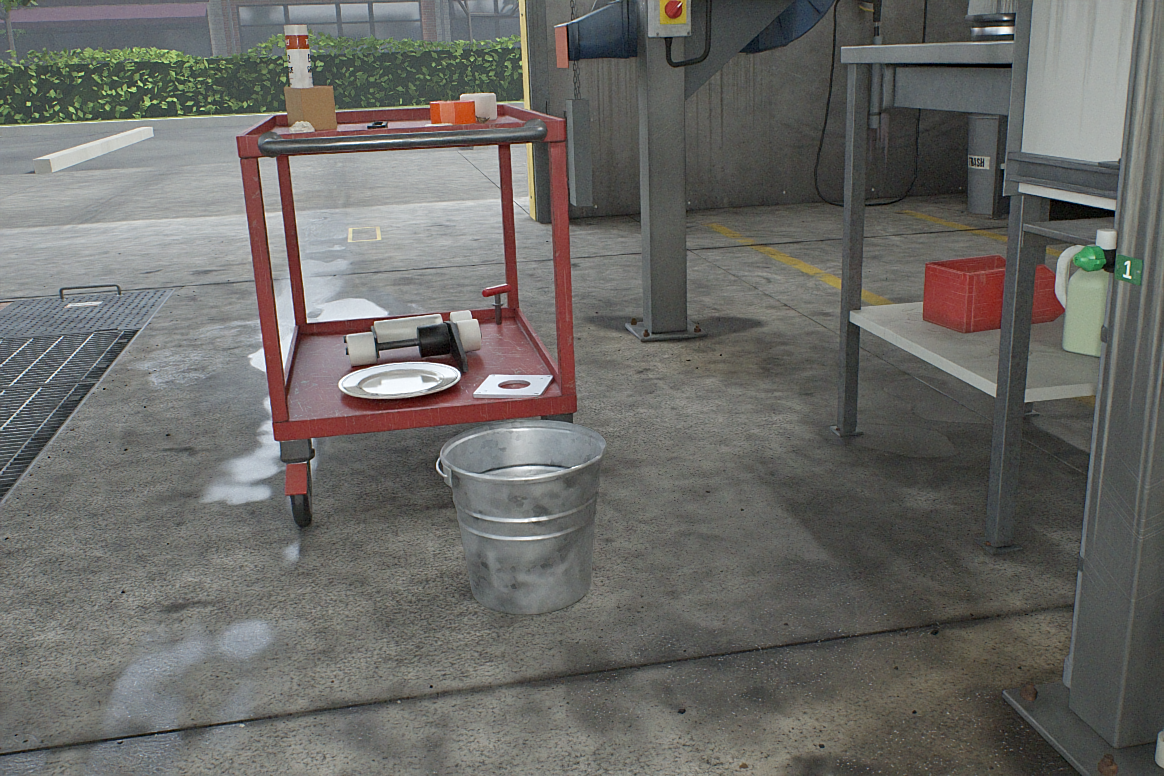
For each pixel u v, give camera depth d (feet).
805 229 18.110
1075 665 4.791
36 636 5.928
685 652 5.527
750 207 20.844
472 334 8.566
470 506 5.819
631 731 4.900
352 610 6.080
